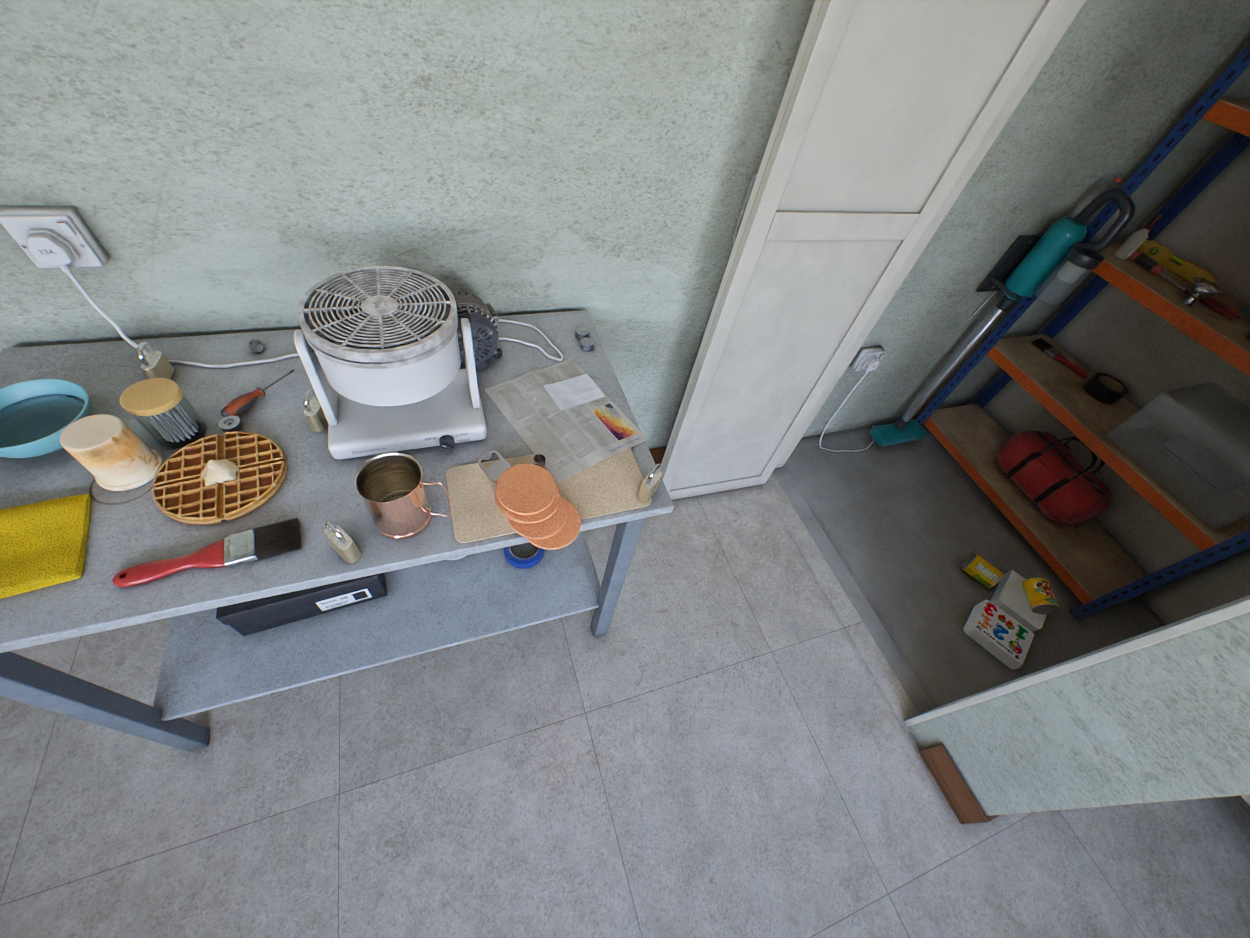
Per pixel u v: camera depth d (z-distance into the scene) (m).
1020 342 1.939
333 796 1.151
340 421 0.851
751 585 1.659
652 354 1.454
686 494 1.815
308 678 1.116
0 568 0.657
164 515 0.746
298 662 1.133
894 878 1.219
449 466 0.880
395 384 0.733
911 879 1.223
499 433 0.944
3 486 0.736
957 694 1.534
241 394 0.907
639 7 0.815
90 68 0.678
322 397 0.799
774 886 1.173
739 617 1.581
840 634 1.599
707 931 1.106
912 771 1.377
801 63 0.811
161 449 0.813
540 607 1.298
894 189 1.043
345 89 0.779
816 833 1.252
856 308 1.299
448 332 0.743
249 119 0.771
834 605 1.660
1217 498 1.532
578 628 1.481
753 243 1.036
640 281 1.240
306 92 0.767
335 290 0.749
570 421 0.983
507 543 0.814
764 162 0.935
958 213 1.402
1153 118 1.356
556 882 1.118
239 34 0.697
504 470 0.872
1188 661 0.835
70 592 0.662
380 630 1.203
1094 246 1.419
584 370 1.091
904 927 1.163
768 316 1.228
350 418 0.858
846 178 0.989
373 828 1.127
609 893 1.120
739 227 1.075
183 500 0.750
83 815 1.067
